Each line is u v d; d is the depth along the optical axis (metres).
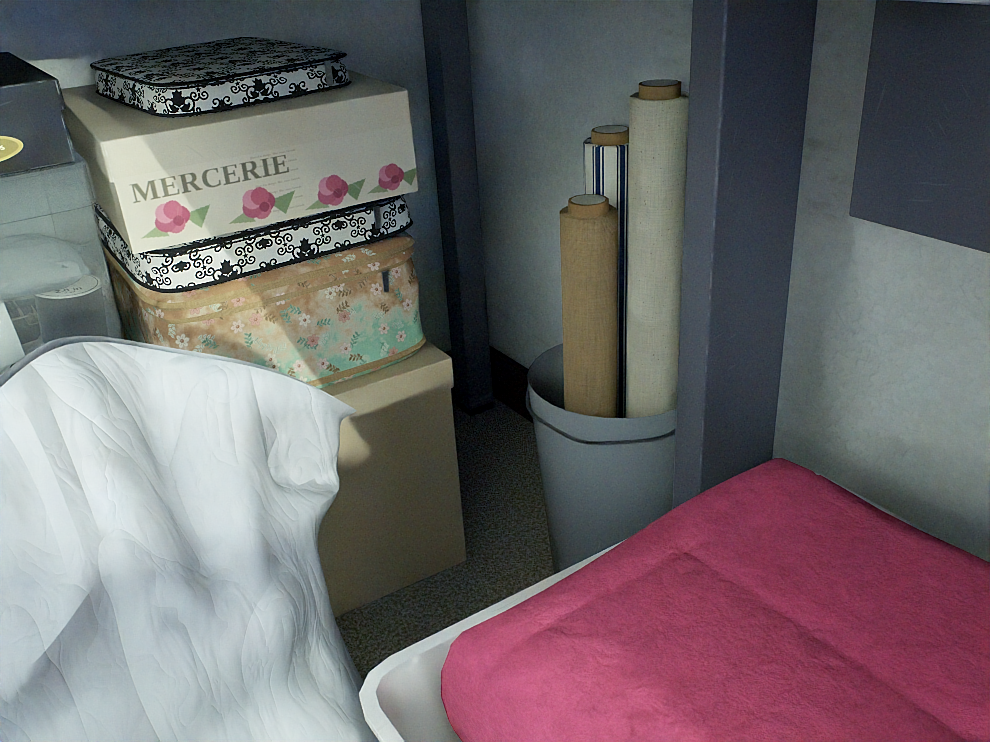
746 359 0.722
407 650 0.568
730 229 0.656
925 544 0.559
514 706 0.478
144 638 0.521
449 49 1.174
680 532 0.587
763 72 0.617
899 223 0.683
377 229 0.899
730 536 0.579
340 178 0.849
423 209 1.326
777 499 0.612
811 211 0.841
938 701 0.452
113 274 0.982
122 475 0.514
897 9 0.635
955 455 0.789
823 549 0.562
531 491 1.231
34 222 1.048
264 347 0.873
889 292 0.796
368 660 0.972
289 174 0.823
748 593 0.531
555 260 1.223
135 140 0.747
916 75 0.637
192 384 0.559
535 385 0.988
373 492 0.994
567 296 0.865
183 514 0.555
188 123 0.776
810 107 0.808
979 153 0.616
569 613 0.529
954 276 0.740
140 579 0.515
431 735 0.595
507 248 1.319
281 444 0.599
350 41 1.175
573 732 0.455
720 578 0.544
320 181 0.840
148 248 0.785
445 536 1.075
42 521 0.501
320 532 0.977
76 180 1.056
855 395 0.862
